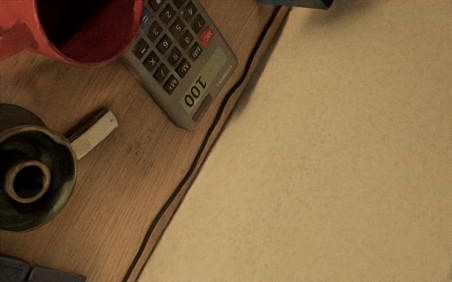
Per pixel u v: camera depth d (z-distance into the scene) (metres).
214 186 0.562
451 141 0.453
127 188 0.507
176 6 0.474
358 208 0.467
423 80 0.496
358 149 0.496
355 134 0.505
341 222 0.469
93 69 0.442
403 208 0.446
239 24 0.568
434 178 0.445
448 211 0.426
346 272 0.445
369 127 0.501
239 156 0.565
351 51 0.557
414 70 0.506
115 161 0.486
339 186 0.487
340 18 0.587
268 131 0.561
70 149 0.385
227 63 0.541
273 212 0.510
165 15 0.465
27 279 0.435
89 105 0.448
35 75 0.403
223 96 0.579
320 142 0.521
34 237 0.441
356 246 0.451
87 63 0.325
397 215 0.446
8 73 0.386
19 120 0.397
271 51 0.617
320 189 0.496
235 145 0.575
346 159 0.497
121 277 0.533
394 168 0.468
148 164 0.519
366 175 0.479
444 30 0.511
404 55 0.520
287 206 0.505
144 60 0.462
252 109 0.588
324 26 0.594
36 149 0.392
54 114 0.425
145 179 0.522
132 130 0.492
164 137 0.526
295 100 0.563
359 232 0.456
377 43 0.544
